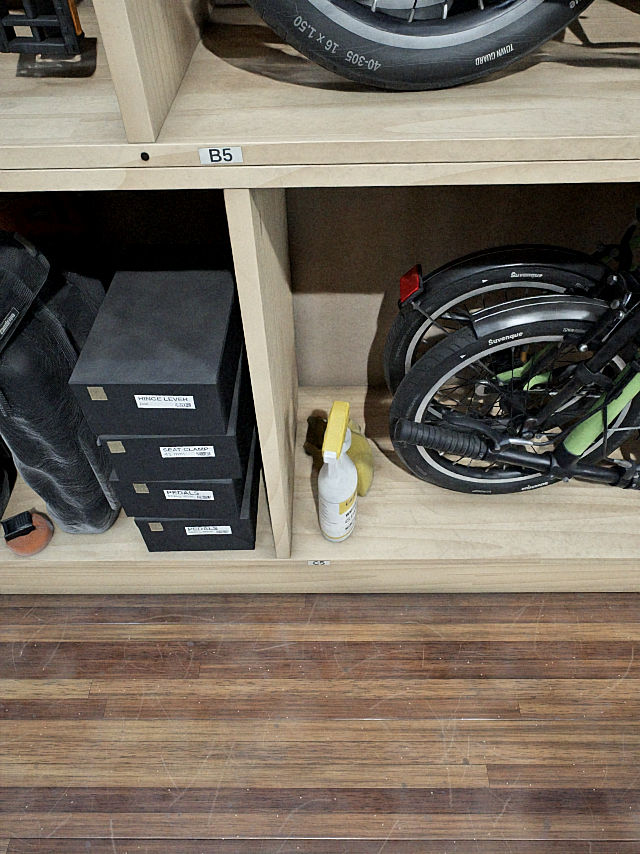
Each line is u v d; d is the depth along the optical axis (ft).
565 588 3.419
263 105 1.754
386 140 1.587
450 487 3.306
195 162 1.632
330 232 3.200
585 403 3.365
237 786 2.845
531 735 2.966
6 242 2.304
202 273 2.773
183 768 2.899
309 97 1.787
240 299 1.967
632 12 2.275
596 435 2.739
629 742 2.937
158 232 3.206
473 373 3.937
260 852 2.673
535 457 2.870
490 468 3.336
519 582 3.371
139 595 3.496
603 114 1.667
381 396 3.954
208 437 2.540
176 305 2.617
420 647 3.264
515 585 3.397
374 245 3.255
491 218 3.135
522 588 3.423
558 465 2.872
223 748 2.954
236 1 2.446
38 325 2.548
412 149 1.603
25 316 2.555
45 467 2.857
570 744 2.936
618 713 3.025
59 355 2.633
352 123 1.659
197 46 2.112
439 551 3.190
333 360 3.862
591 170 1.640
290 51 2.059
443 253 3.288
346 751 2.934
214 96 1.807
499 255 2.746
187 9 1.972
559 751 2.917
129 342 2.460
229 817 2.763
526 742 2.946
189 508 2.921
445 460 3.213
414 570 3.280
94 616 3.417
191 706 3.086
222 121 1.685
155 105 1.602
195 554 3.206
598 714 3.024
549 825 2.719
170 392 2.337
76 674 3.204
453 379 3.977
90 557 3.206
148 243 3.254
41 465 2.836
